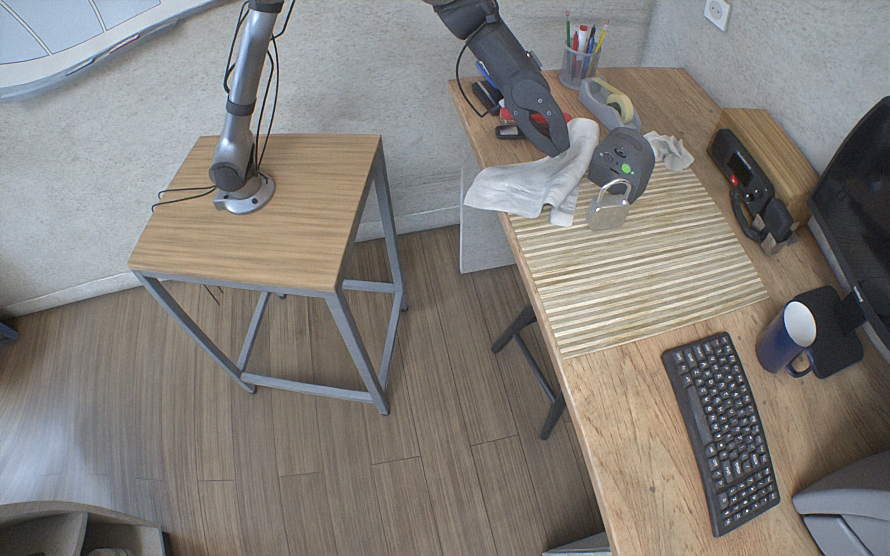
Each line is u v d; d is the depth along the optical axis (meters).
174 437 1.233
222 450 1.220
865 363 0.535
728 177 0.754
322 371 1.376
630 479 0.495
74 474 1.093
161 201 0.848
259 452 1.222
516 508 1.123
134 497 1.086
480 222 1.367
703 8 0.859
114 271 1.480
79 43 0.744
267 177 0.848
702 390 0.534
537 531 1.080
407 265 1.598
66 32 0.711
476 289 1.533
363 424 1.277
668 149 0.809
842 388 0.516
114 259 1.430
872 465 0.398
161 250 0.771
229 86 1.052
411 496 1.153
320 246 0.761
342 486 1.170
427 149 1.388
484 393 1.324
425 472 1.192
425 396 1.324
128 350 1.411
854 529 0.344
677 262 0.678
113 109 0.967
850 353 0.538
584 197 0.761
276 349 1.421
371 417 1.289
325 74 1.102
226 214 0.814
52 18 0.681
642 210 0.742
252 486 1.159
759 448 0.469
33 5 0.658
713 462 0.475
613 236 0.711
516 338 1.247
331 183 0.848
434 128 1.326
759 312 0.618
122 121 1.012
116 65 0.862
